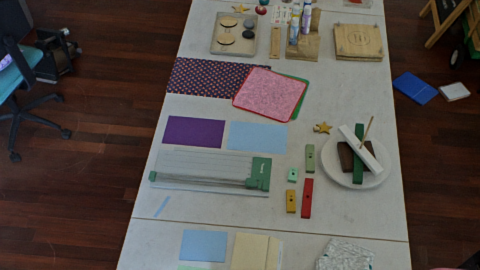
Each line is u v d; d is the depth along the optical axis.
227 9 1.685
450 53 2.976
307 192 1.235
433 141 2.543
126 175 2.291
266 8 1.702
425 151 2.499
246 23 1.612
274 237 1.171
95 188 2.238
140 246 1.134
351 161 1.257
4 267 1.986
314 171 1.280
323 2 1.745
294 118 1.398
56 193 2.208
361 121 1.414
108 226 2.127
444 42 3.035
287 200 1.217
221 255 1.130
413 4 3.252
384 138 1.381
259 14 1.672
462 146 2.535
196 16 1.651
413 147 2.509
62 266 2.004
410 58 2.923
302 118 1.406
